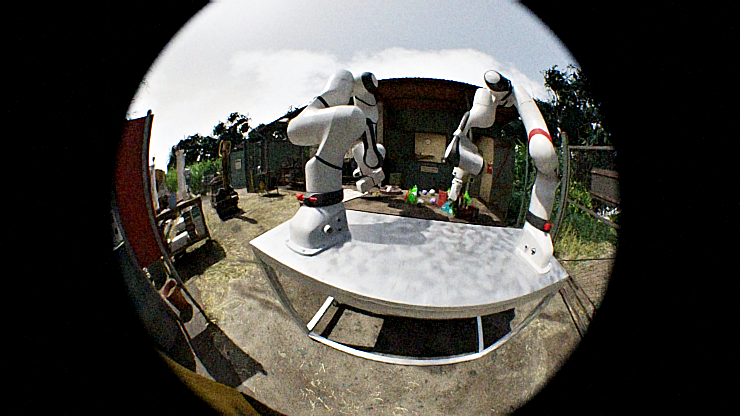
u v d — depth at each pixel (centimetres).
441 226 49.8
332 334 68.1
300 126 33.9
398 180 347.1
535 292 9.3
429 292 22.5
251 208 304.7
